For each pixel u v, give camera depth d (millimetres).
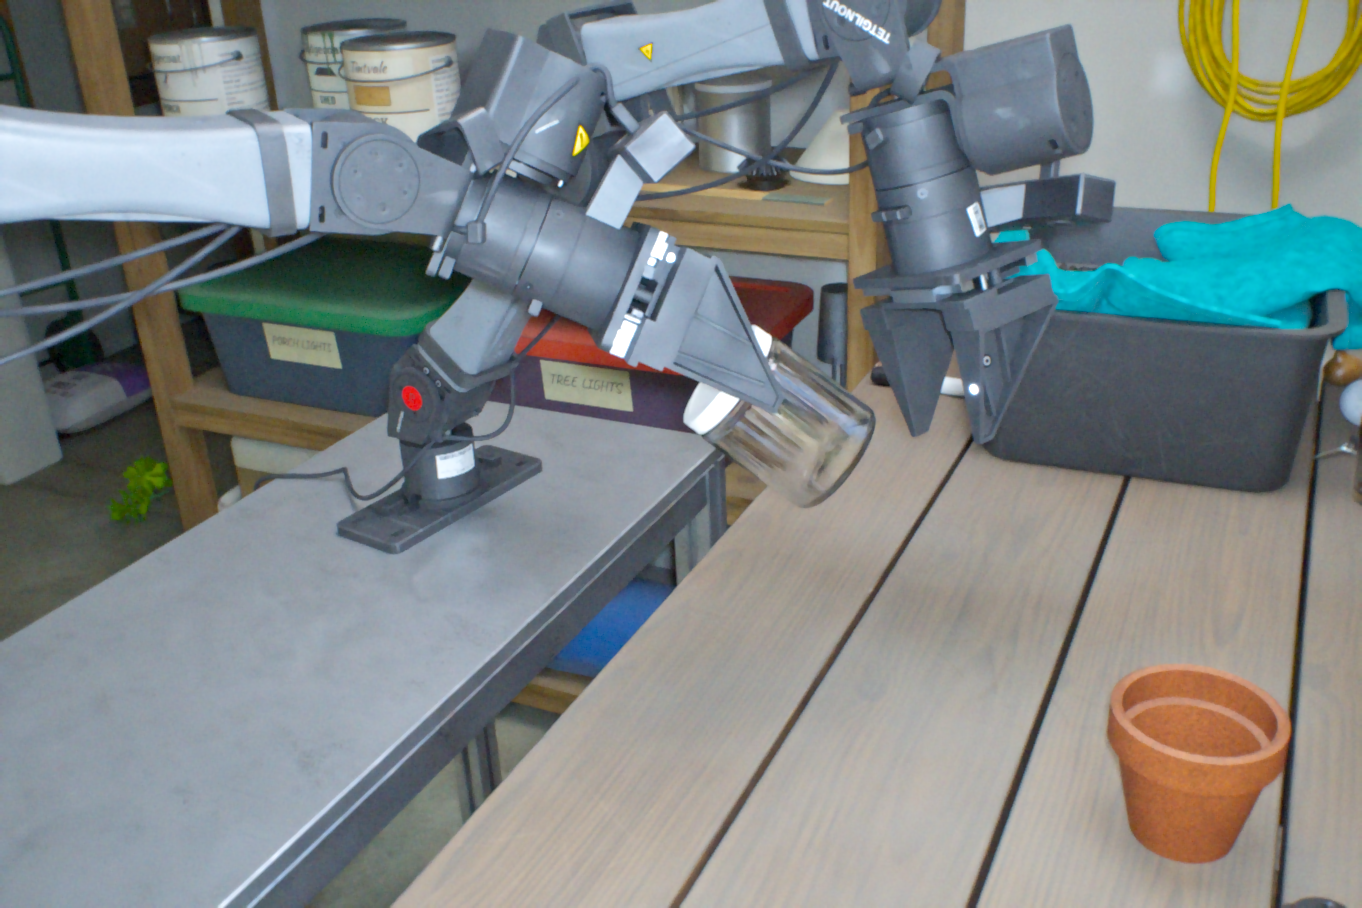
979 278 773
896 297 813
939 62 753
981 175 1928
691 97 2076
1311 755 786
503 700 962
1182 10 1671
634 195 741
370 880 1945
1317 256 1128
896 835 739
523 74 701
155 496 3051
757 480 1906
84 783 822
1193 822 688
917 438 1223
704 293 722
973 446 1202
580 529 1101
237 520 1144
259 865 748
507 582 1026
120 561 2881
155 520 3056
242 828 777
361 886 1935
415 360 1069
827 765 797
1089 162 1855
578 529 1101
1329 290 1096
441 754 899
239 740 856
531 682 2200
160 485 3145
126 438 3506
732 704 858
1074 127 737
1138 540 1031
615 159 739
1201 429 1081
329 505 1163
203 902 723
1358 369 1276
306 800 798
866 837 738
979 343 773
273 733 861
